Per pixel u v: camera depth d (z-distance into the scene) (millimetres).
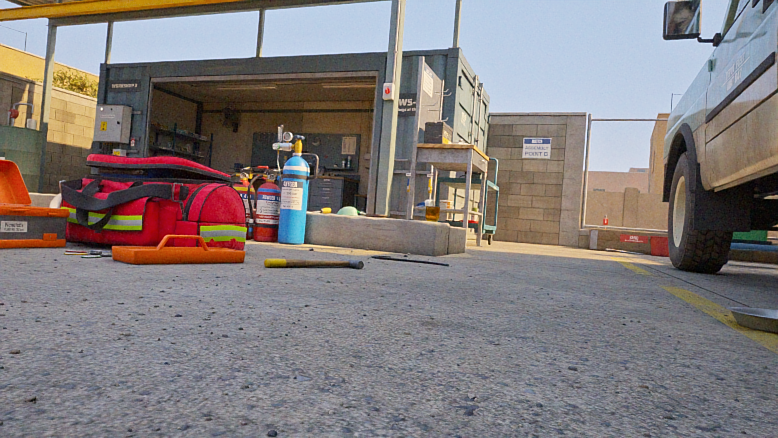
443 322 828
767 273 3768
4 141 6775
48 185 9578
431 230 2667
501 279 1666
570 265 2822
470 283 1467
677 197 3445
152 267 1275
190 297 883
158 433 344
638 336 834
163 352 537
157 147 9226
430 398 456
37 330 587
